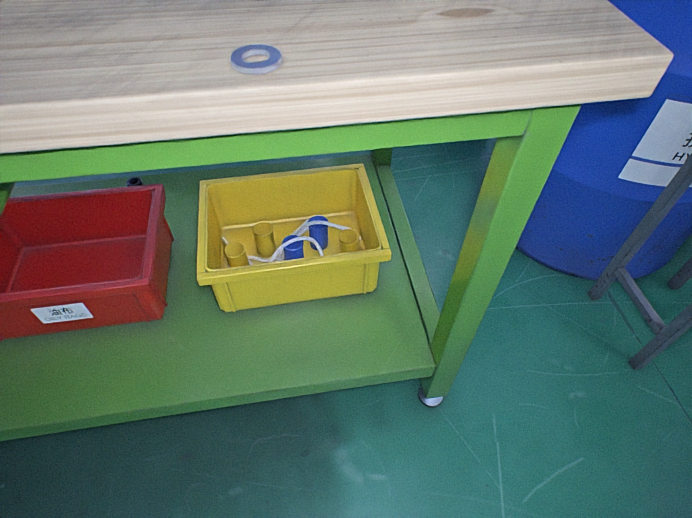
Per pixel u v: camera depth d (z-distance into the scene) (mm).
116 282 812
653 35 811
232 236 1063
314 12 422
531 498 914
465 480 933
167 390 843
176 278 1005
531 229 1247
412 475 938
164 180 1207
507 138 497
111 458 955
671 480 938
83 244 1044
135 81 345
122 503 903
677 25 782
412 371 879
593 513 898
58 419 809
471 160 1577
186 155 418
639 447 978
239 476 935
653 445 981
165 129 356
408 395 1045
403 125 430
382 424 1003
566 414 1021
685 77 818
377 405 1030
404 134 438
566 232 1175
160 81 345
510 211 550
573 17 419
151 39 387
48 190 1179
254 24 406
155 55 370
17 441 976
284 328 927
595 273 1236
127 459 954
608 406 1033
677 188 907
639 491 924
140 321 930
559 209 1146
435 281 1249
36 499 907
